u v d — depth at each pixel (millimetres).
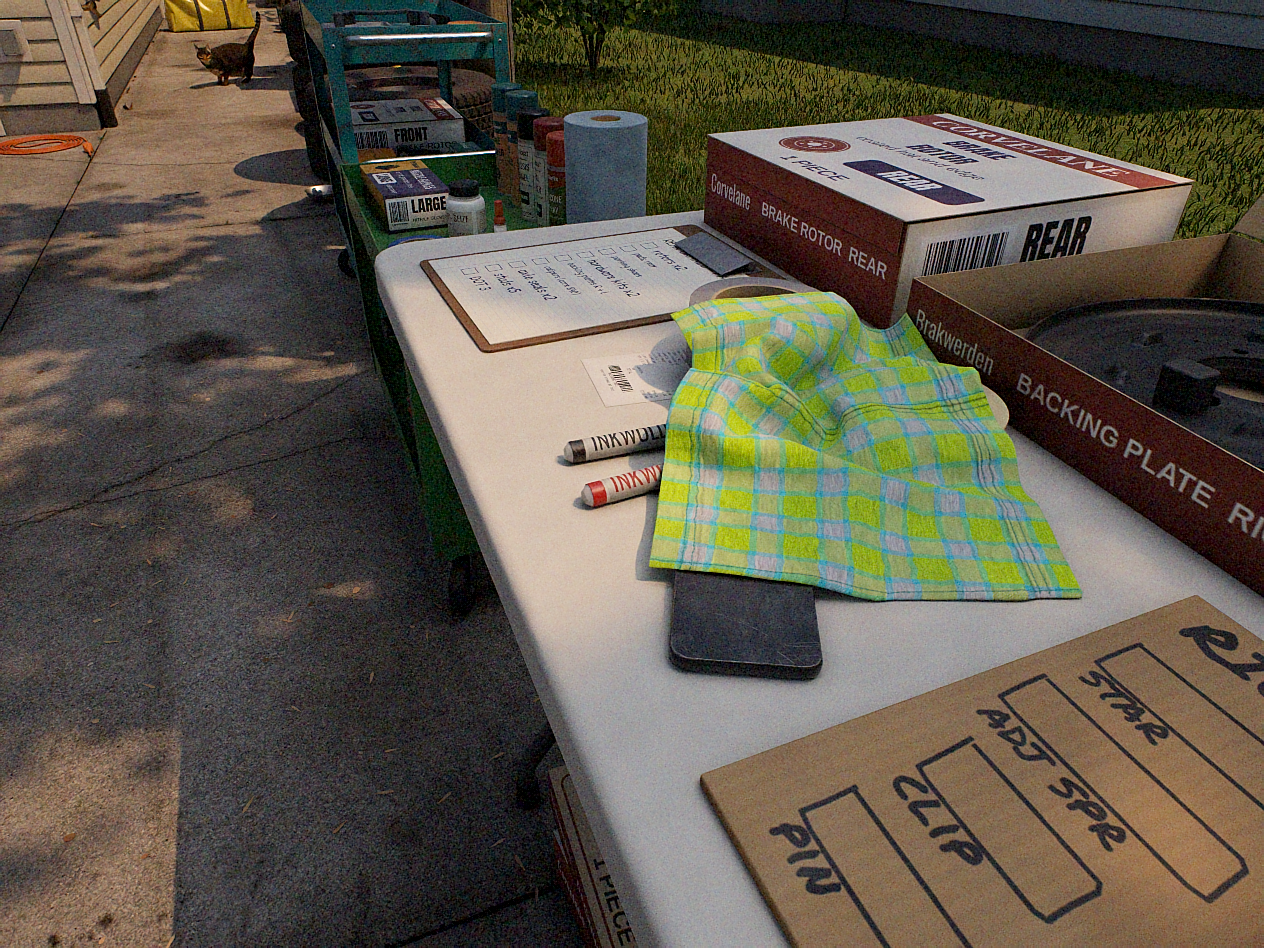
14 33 4247
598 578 452
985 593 440
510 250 874
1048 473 543
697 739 365
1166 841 320
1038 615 432
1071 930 291
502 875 1085
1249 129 4956
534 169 1601
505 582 461
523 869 1091
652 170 4034
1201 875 309
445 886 1071
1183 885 306
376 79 3194
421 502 1470
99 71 4569
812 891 302
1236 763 350
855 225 724
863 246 725
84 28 4440
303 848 1112
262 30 8480
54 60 4403
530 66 6587
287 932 1021
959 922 293
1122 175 794
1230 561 459
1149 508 500
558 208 1469
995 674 390
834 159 831
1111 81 6396
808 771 344
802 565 443
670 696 385
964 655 408
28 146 4288
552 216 1485
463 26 1940
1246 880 307
